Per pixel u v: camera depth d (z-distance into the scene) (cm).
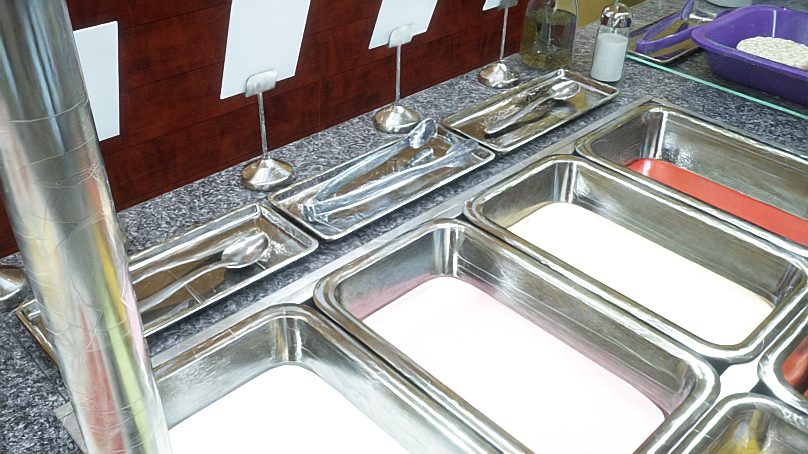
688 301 62.6
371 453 49.2
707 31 90.3
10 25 15.4
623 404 53.8
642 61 88.8
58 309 19.7
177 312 54.3
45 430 45.7
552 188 73.7
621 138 80.0
